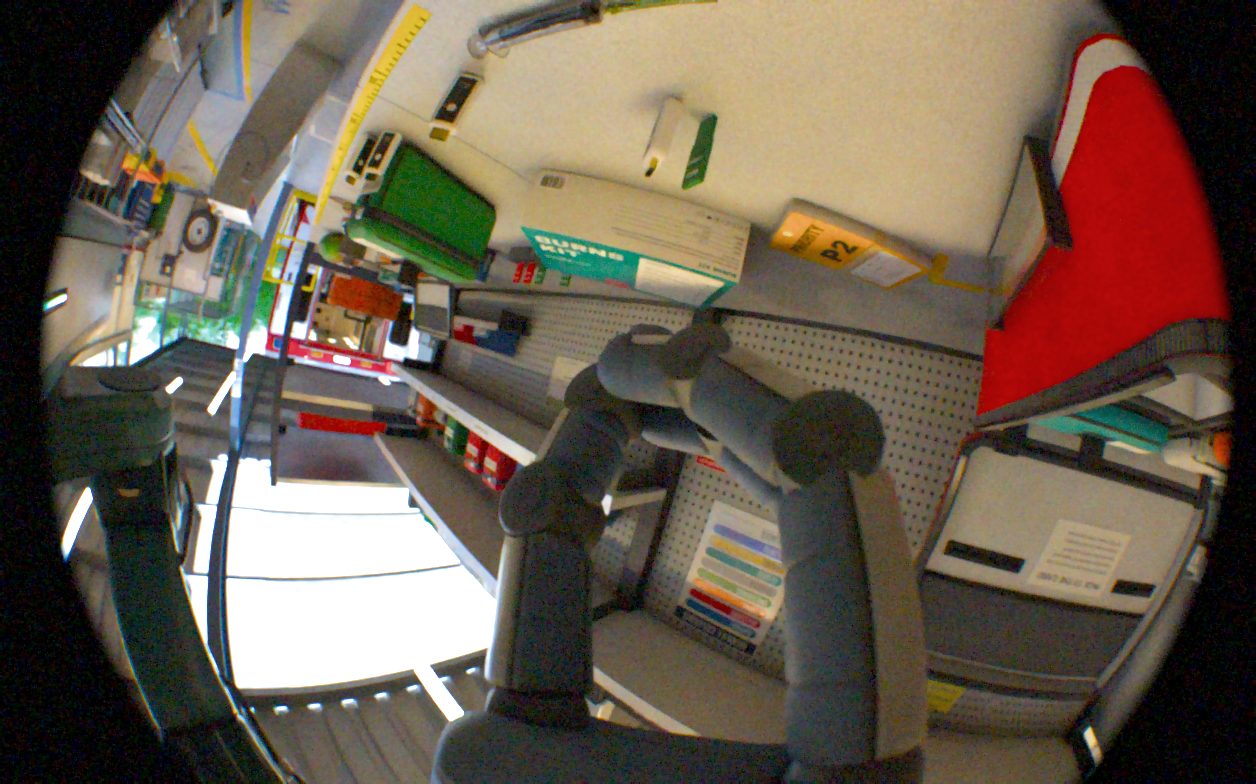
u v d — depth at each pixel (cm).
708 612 67.0
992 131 10.5
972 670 23.2
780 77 15.3
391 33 13.6
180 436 210.1
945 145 13.9
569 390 8.6
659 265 36.2
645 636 65.9
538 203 33.6
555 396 102.6
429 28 13.9
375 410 135.7
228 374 483.5
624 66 17.7
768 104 17.9
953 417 47.6
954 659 26.1
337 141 28.4
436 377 136.6
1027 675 16.7
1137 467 9.3
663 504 74.0
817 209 27.4
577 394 8.4
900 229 25.1
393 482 148.0
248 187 77.8
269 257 249.4
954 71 8.7
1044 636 16.5
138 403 7.0
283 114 77.4
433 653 194.4
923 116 12.9
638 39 15.1
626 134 25.4
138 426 6.9
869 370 58.1
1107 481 14.0
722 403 5.3
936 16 6.4
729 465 7.0
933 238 23.7
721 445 7.2
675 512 76.2
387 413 140.7
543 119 24.9
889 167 18.7
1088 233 5.5
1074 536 16.7
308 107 86.2
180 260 227.2
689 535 73.3
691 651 63.0
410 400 118.3
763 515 65.3
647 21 13.5
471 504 105.9
